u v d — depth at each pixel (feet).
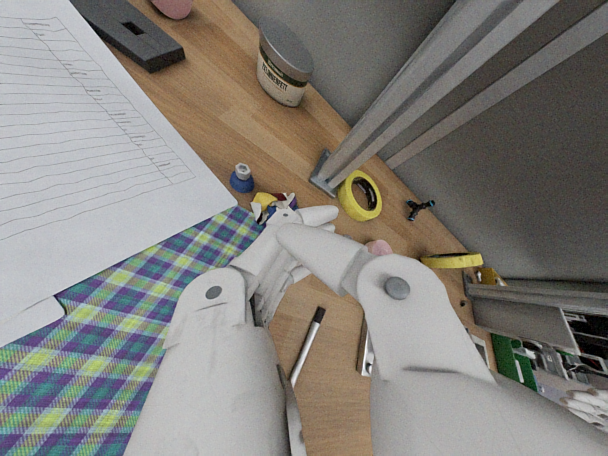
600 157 0.889
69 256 0.329
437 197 1.512
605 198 1.060
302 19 0.797
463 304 1.457
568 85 0.713
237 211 0.549
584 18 0.571
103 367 0.322
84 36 0.427
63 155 0.360
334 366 0.612
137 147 0.439
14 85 0.347
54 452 0.274
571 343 1.112
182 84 0.558
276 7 0.790
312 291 0.641
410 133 1.097
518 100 0.801
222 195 0.533
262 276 0.166
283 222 0.215
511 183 1.173
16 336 0.279
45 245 0.316
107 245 0.361
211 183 0.524
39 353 0.288
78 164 0.369
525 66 0.700
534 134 0.894
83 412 0.298
